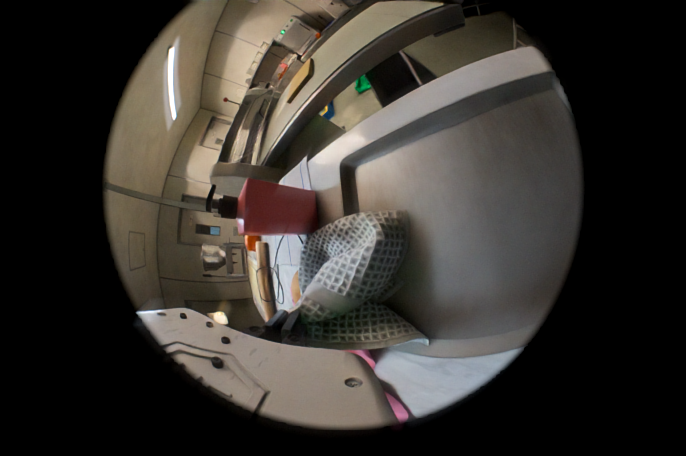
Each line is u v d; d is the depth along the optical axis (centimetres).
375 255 10.4
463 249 8.3
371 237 12.2
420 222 11.9
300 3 63.4
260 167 53.5
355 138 20.2
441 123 11.0
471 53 47.8
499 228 6.2
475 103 7.7
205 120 176.6
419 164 12.8
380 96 55.5
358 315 9.9
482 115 7.8
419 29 12.1
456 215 9.5
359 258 10.5
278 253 34.1
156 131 50.9
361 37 20.5
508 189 6.0
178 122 100.2
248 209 14.6
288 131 39.9
